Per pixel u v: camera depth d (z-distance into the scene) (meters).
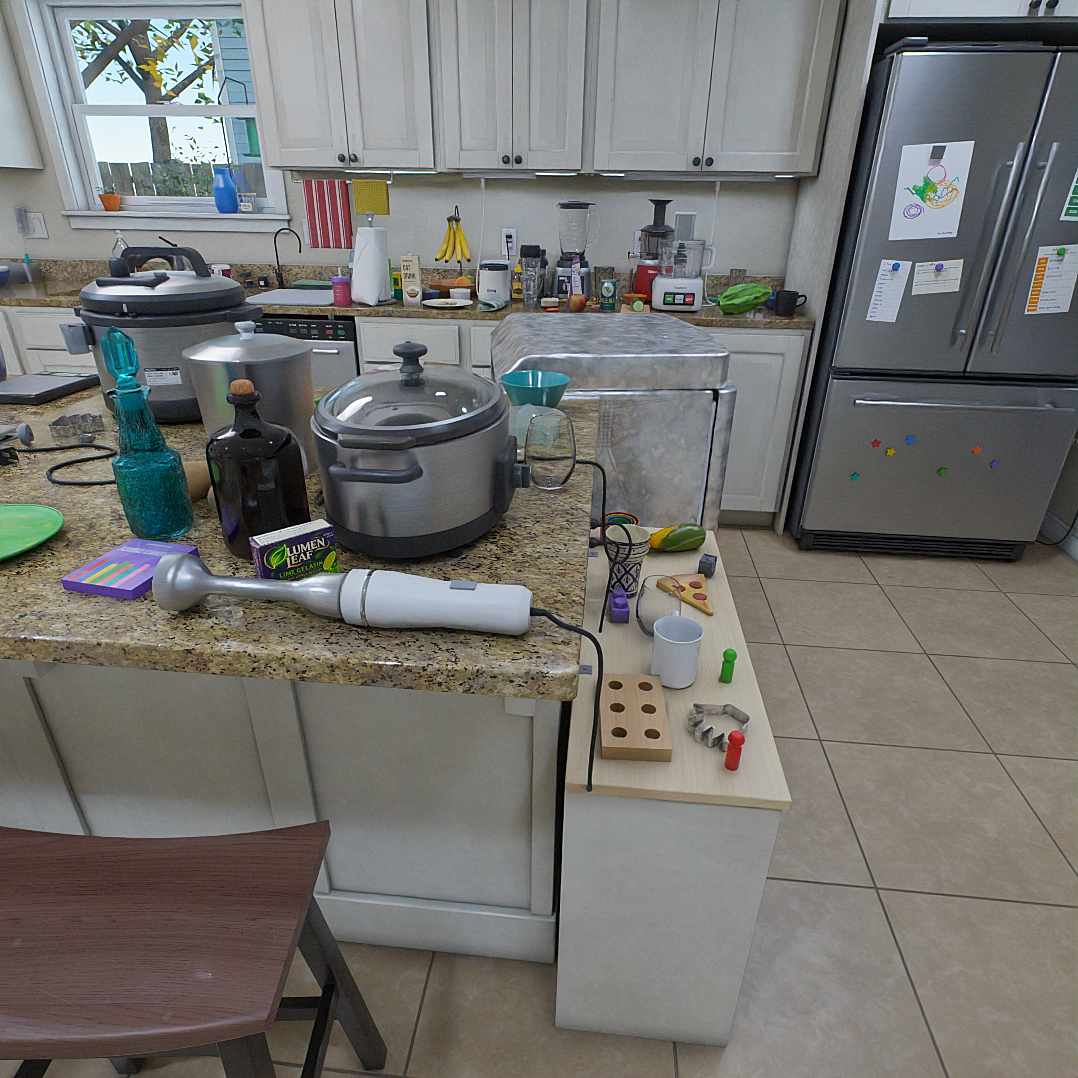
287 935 0.720
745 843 0.980
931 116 2.169
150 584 0.790
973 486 2.676
